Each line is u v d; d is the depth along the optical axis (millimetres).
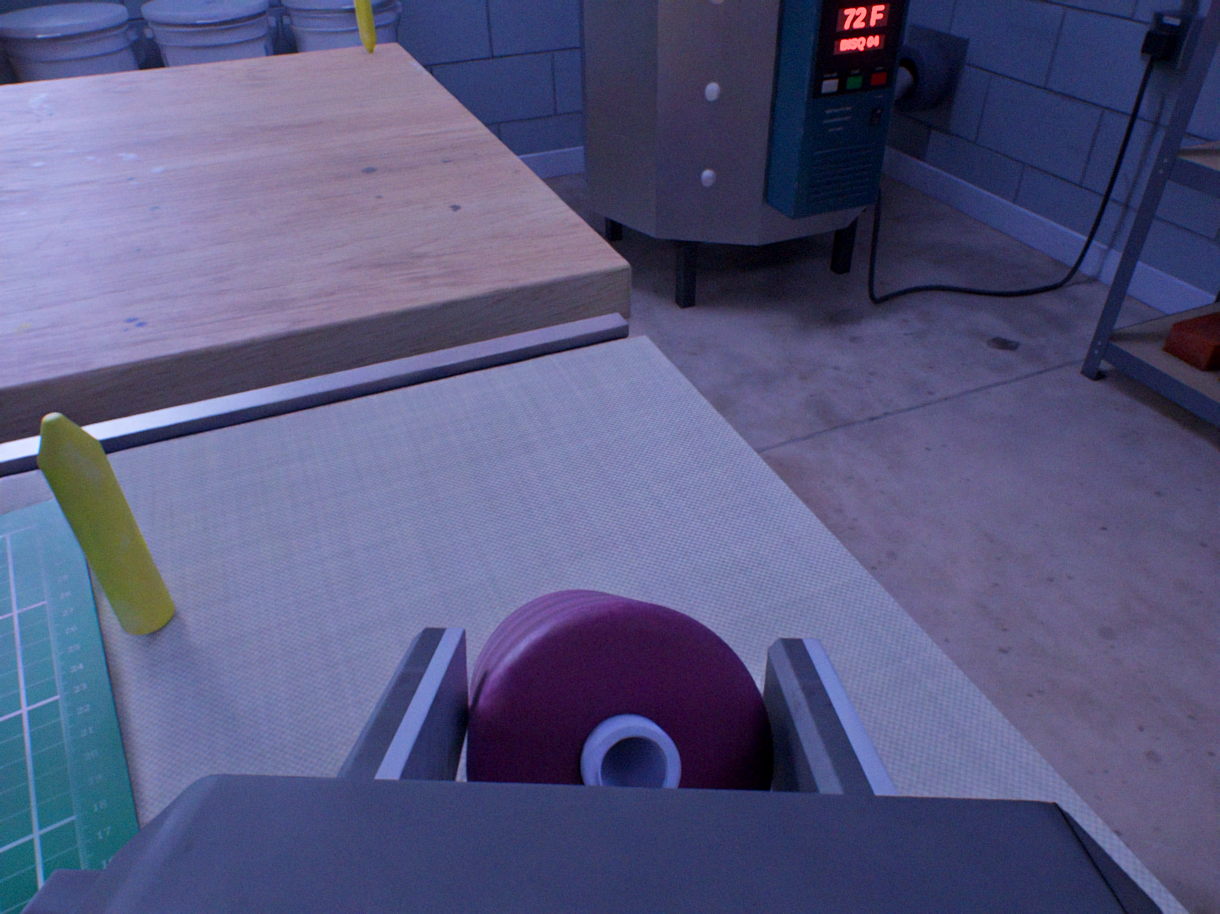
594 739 134
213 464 392
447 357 470
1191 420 1848
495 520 357
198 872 81
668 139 2023
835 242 2409
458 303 518
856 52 1806
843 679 289
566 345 487
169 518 363
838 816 89
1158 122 2124
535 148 3045
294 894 79
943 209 2798
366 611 319
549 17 2824
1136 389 1947
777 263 2507
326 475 383
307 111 837
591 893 80
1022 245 2567
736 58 1887
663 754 133
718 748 140
